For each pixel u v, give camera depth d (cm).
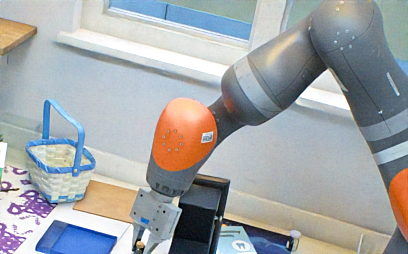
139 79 226.7
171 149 176.9
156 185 181.5
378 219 221.2
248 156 225.9
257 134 222.0
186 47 223.7
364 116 164.4
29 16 229.5
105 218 224.1
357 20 153.8
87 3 227.8
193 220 195.7
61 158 236.9
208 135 176.5
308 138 217.6
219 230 207.6
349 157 216.1
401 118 162.1
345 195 221.3
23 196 228.0
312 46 167.9
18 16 230.7
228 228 226.5
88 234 215.1
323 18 156.8
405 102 161.4
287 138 219.6
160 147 178.4
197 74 217.5
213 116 185.3
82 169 221.1
